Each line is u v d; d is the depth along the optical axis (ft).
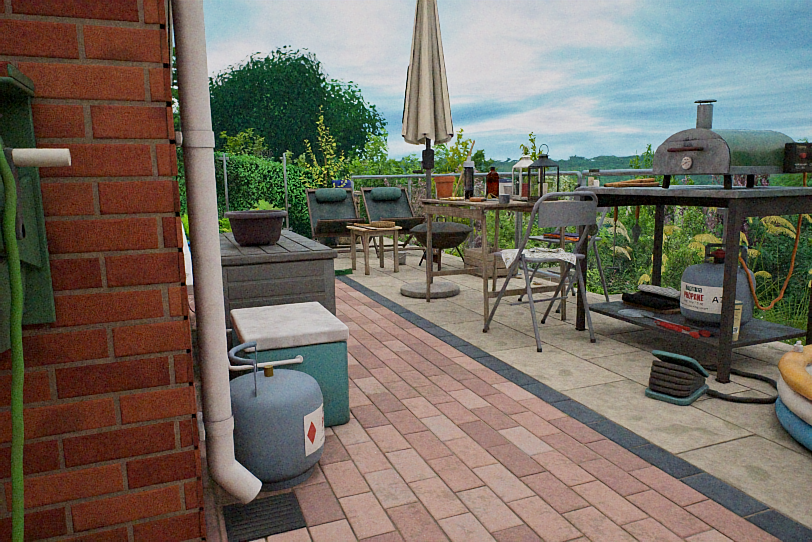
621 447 6.249
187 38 4.224
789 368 6.511
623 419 6.949
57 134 3.747
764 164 8.041
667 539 4.669
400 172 44.198
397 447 6.329
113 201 3.914
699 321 8.871
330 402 6.830
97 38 3.751
